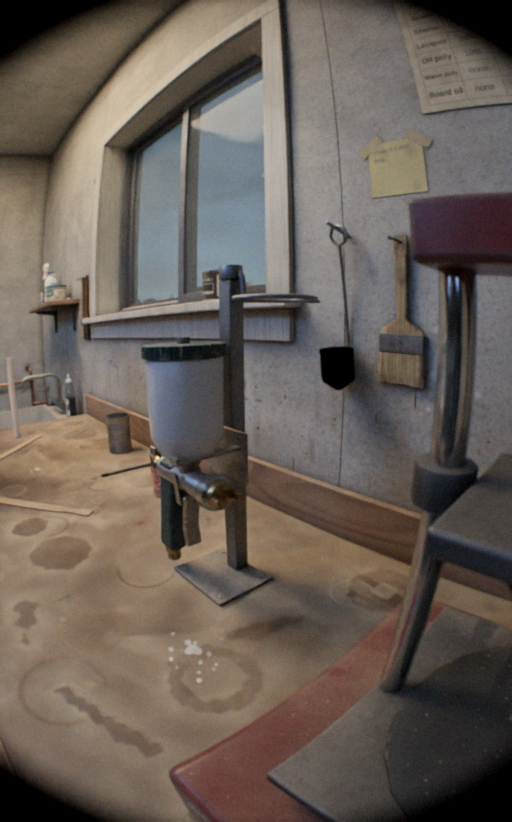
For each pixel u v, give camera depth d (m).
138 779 0.218
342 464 0.679
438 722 0.160
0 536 0.625
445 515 0.129
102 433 1.362
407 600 0.183
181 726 0.294
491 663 0.197
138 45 1.032
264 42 0.586
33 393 2.256
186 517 0.516
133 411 1.299
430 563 0.171
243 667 0.386
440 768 0.124
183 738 0.278
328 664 0.386
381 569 0.574
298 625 0.460
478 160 0.394
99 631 0.428
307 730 0.201
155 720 0.298
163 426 0.451
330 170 0.583
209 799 0.142
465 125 0.387
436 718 0.163
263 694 0.344
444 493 0.156
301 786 0.132
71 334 1.773
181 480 0.495
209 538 0.687
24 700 0.283
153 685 0.349
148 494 0.869
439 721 0.160
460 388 0.151
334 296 0.635
